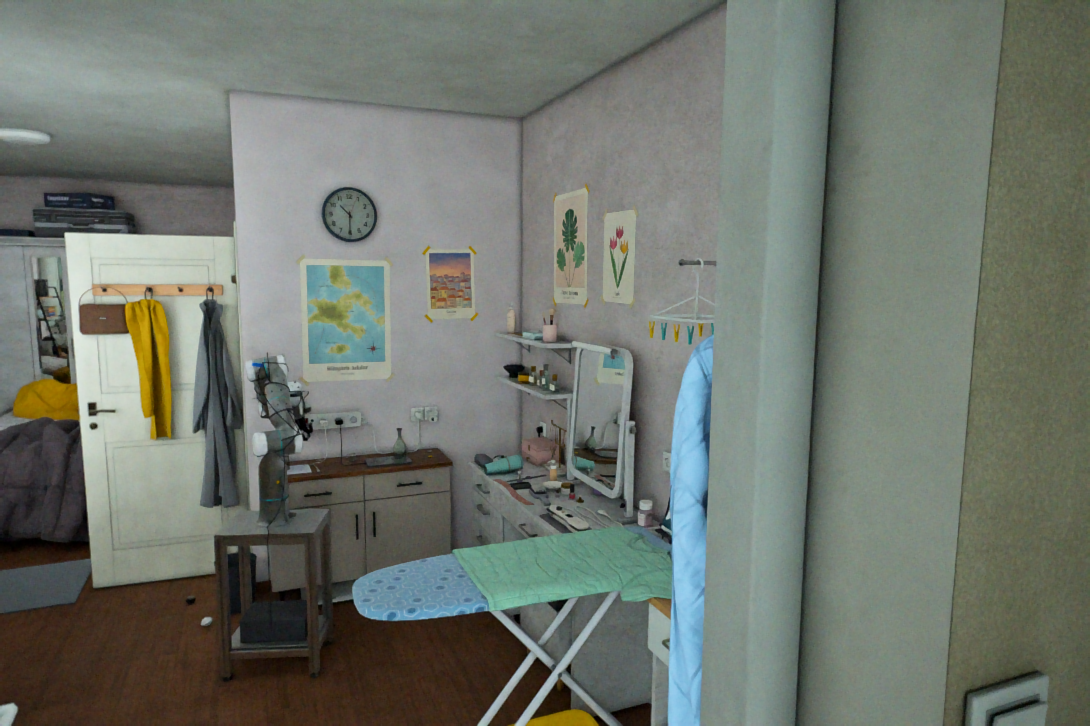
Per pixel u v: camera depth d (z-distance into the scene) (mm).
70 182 7172
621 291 3243
